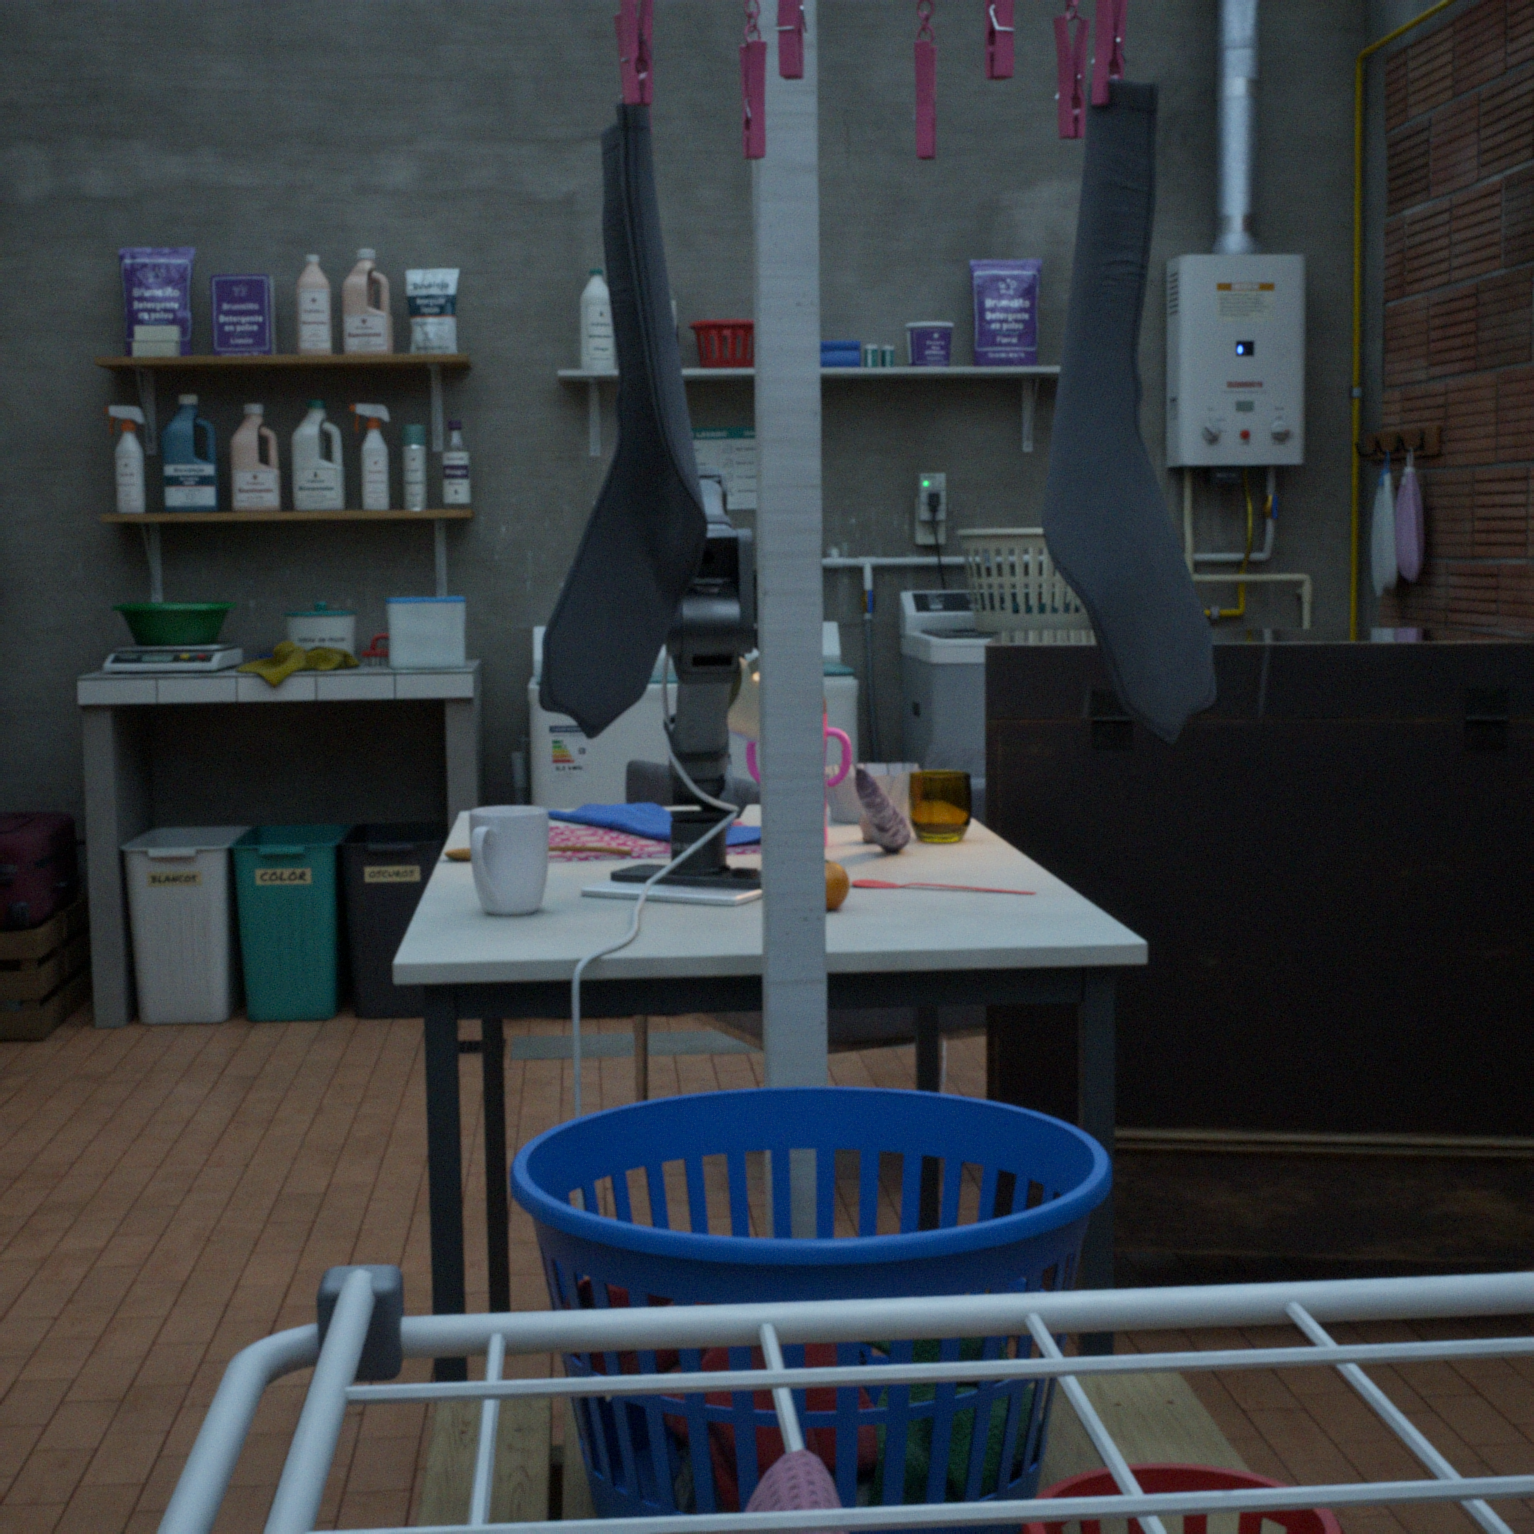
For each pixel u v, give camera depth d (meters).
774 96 1.867
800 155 1.874
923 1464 1.572
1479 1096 3.211
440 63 5.886
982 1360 1.504
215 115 5.853
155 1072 5.104
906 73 5.979
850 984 2.205
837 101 5.973
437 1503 1.665
